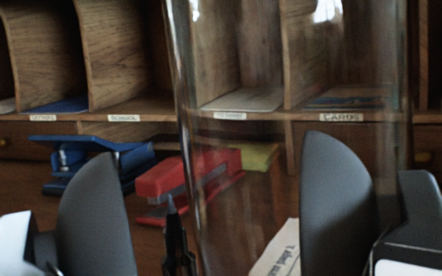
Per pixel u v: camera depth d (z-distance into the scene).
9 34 0.798
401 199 0.094
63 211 0.099
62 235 0.097
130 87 0.816
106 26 0.766
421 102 0.538
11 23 0.799
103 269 0.090
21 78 0.817
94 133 0.759
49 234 0.103
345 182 0.094
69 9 0.900
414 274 0.073
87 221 0.093
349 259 0.091
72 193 0.099
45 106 0.829
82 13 0.724
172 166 0.521
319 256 0.089
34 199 0.630
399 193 0.099
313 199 0.091
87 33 0.733
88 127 0.748
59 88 0.884
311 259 0.089
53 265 0.099
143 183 0.502
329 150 0.098
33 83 0.837
